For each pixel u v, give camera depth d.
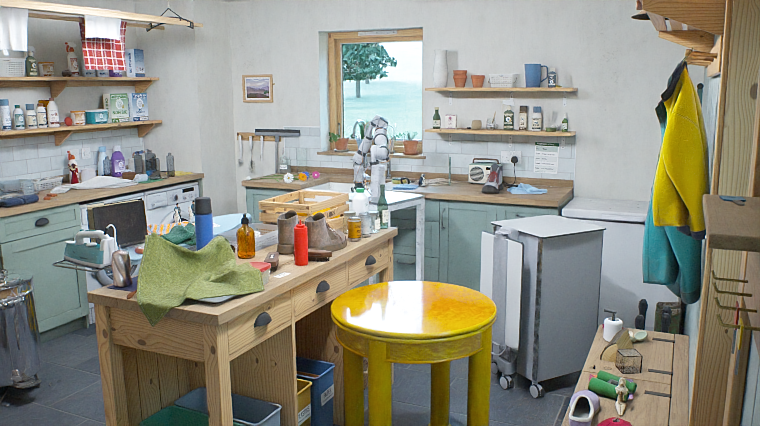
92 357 4.040
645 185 4.531
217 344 2.221
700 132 1.992
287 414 2.747
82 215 4.437
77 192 4.505
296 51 5.459
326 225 2.964
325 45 5.466
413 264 4.714
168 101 5.519
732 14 1.670
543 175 4.808
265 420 2.609
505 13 4.713
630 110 4.486
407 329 2.407
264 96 5.655
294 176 5.390
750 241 0.566
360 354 2.475
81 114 4.882
